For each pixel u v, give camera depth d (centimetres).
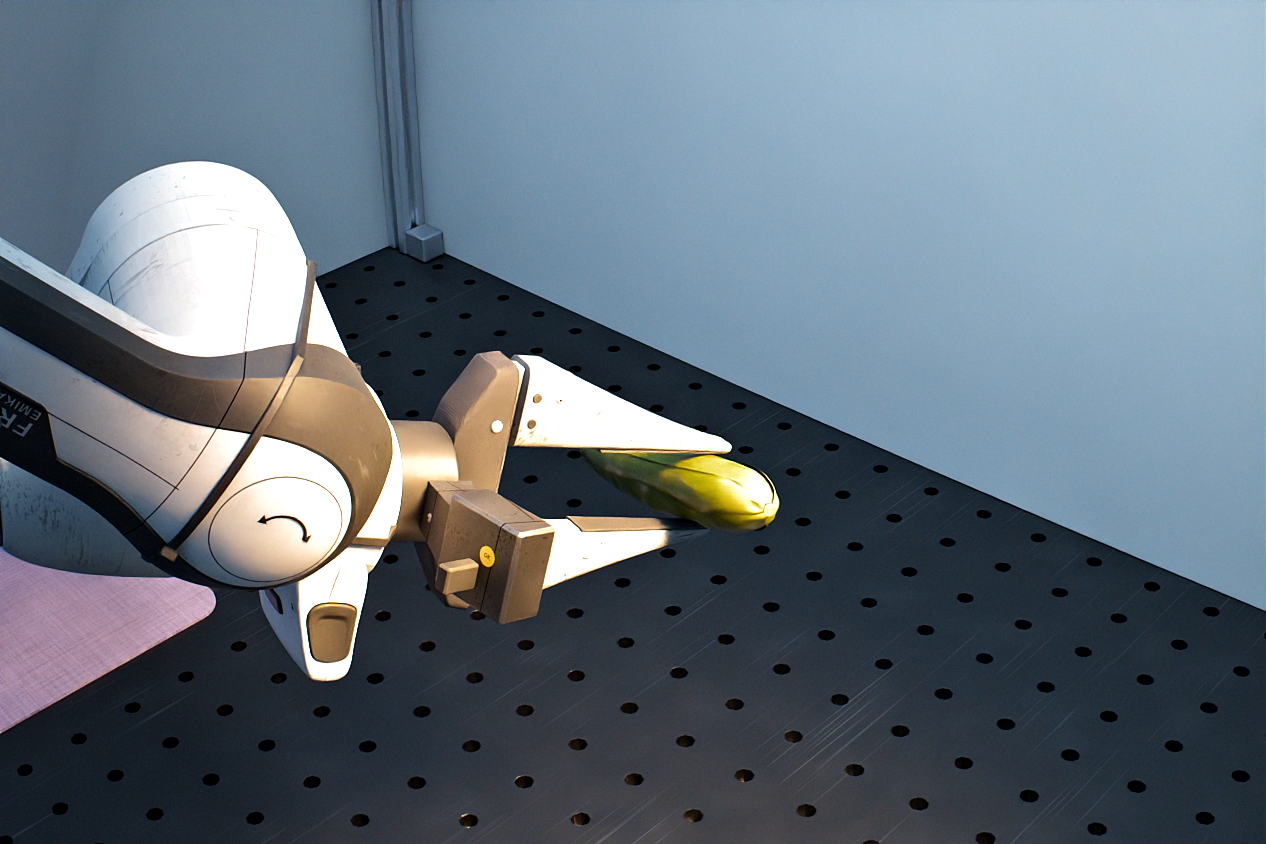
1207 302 120.0
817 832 103.1
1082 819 105.7
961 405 136.7
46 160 132.5
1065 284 126.6
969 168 127.9
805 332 144.0
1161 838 104.4
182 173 59.6
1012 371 132.5
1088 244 124.1
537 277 162.8
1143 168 119.1
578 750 109.5
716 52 138.6
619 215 152.6
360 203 166.2
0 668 106.3
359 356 151.0
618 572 125.7
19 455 48.0
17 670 106.5
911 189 131.9
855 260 137.8
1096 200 122.4
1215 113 114.3
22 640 109.5
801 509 134.9
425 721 108.7
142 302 54.8
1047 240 126.1
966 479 139.3
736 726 111.5
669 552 129.1
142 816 96.6
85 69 133.4
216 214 58.3
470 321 158.4
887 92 129.8
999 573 129.1
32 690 104.9
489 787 103.8
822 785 107.0
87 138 135.7
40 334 46.3
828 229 138.3
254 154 152.8
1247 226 116.0
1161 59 115.2
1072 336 127.9
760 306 146.0
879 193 133.9
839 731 111.9
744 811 104.3
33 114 130.0
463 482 72.1
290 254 59.7
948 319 134.3
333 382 54.0
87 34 132.4
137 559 61.3
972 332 133.4
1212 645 122.6
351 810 100.3
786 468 140.0
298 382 52.8
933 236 132.2
